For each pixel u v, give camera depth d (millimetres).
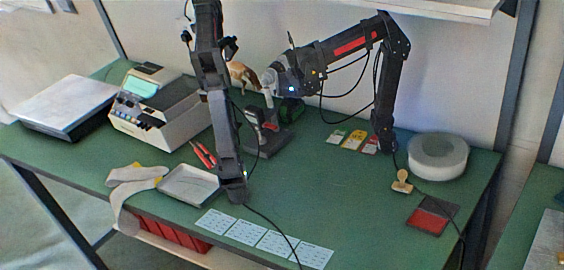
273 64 1547
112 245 2547
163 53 1993
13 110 1727
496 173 1599
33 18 2307
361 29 1230
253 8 1602
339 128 1669
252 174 1534
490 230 1854
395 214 1374
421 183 1455
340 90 1677
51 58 2491
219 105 1349
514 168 1590
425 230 1306
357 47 1254
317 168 1534
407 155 1549
